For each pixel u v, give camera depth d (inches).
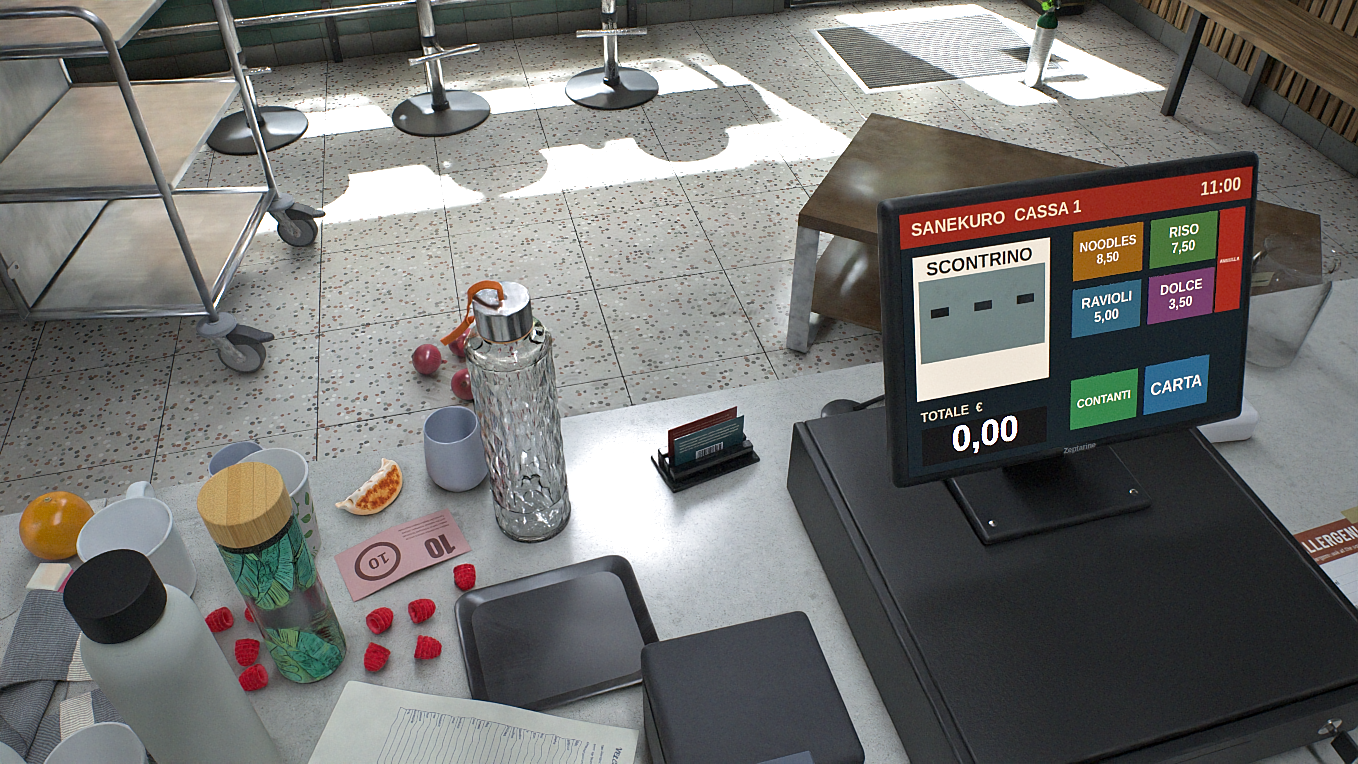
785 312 112.30
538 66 160.88
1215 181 32.75
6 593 38.40
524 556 39.97
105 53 80.47
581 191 131.77
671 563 39.72
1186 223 32.86
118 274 103.92
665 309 112.71
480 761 33.34
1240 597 33.61
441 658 36.43
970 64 161.36
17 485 92.50
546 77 157.79
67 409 100.38
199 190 116.46
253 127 111.12
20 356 106.70
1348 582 38.75
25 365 105.57
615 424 45.64
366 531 40.91
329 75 158.95
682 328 110.15
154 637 25.40
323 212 119.37
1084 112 149.38
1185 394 34.83
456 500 42.19
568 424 45.64
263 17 150.12
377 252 121.29
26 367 105.32
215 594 38.49
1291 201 130.72
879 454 38.79
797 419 45.88
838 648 36.76
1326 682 31.08
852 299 103.63
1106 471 37.43
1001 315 32.26
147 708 26.12
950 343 32.12
